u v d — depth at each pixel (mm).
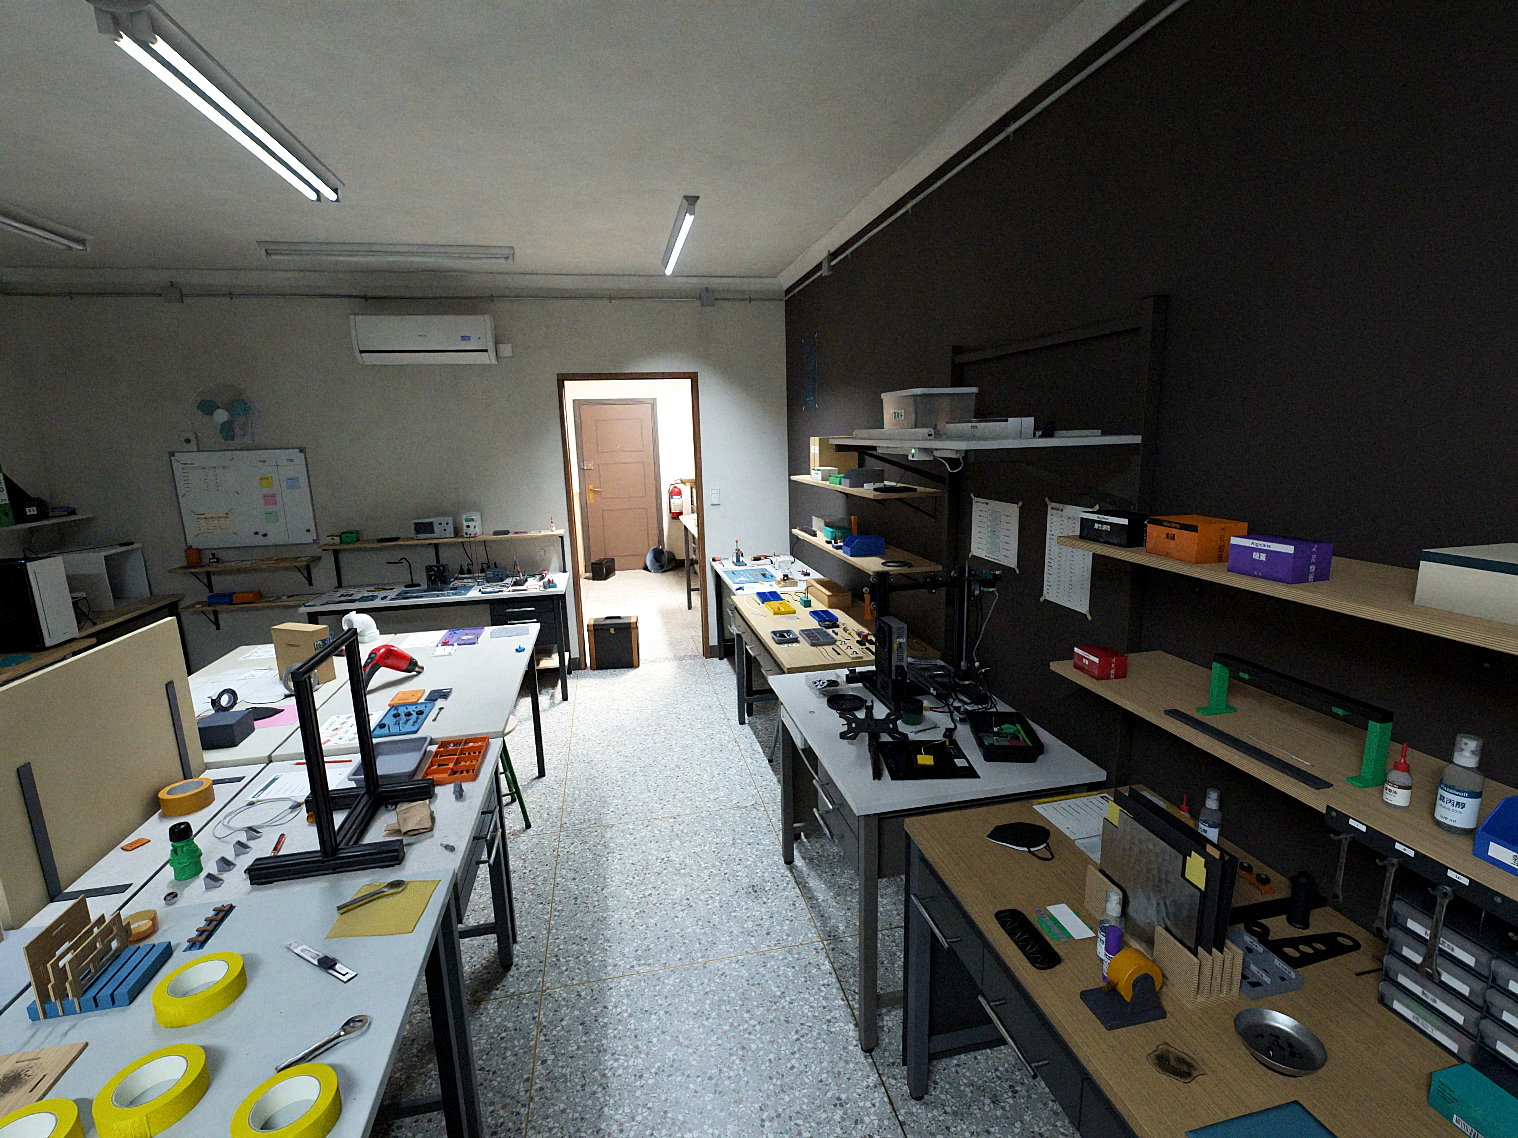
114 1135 916
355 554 4647
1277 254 1354
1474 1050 984
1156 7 1597
